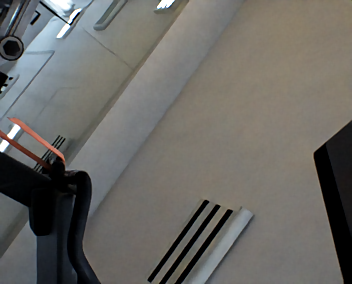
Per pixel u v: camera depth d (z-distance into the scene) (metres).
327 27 4.998
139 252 5.068
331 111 4.229
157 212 5.262
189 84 6.502
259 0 6.460
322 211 3.666
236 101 5.419
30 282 6.167
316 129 4.232
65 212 1.915
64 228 1.918
